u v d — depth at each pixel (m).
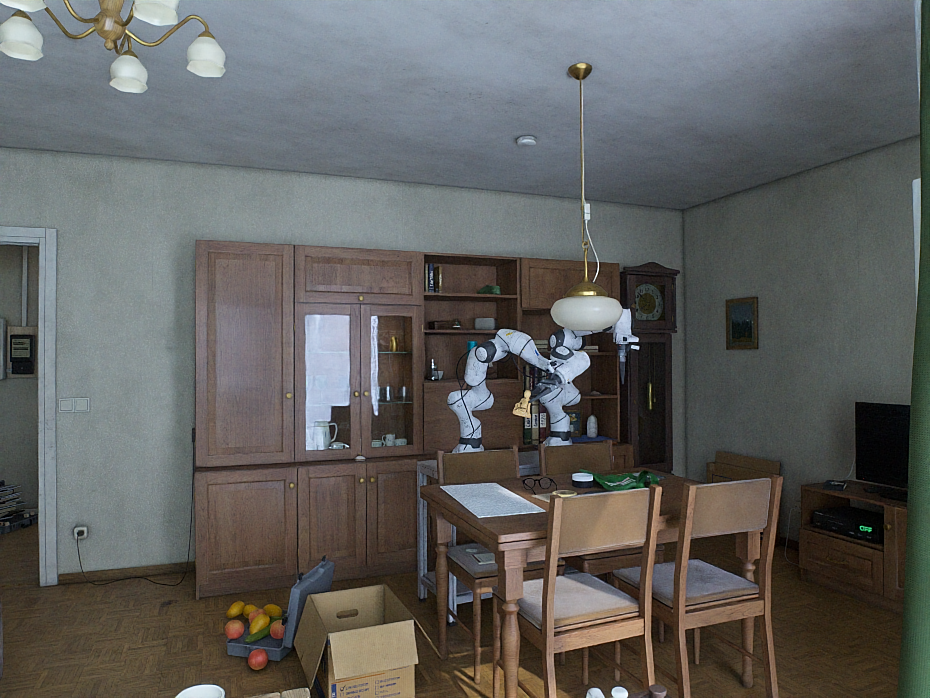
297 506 3.590
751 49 2.475
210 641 2.880
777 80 2.755
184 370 3.863
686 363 5.209
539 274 4.309
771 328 4.391
